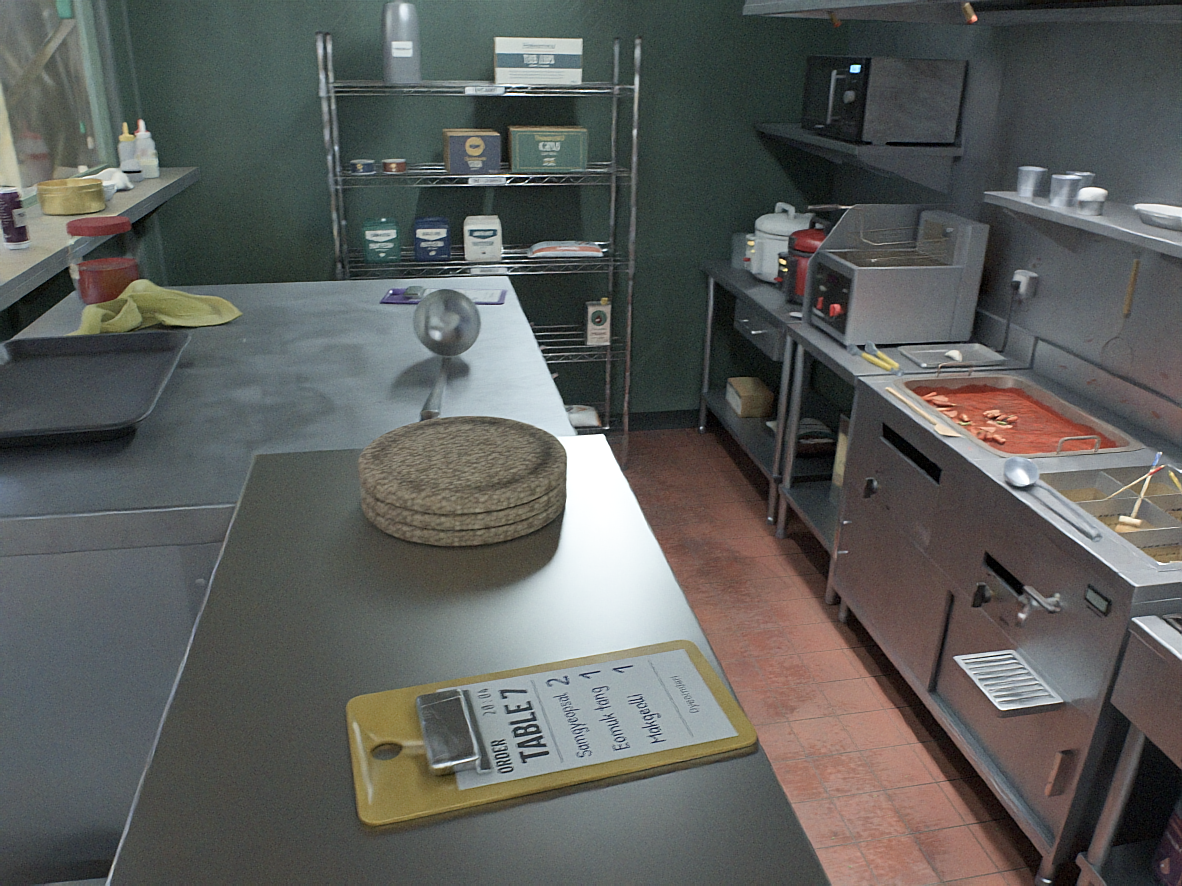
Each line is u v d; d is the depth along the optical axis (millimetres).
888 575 2686
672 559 3437
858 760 2472
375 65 3700
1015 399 2770
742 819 399
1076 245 2673
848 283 2966
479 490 609
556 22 3762
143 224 3573
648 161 4060
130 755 883
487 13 3700
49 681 835
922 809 2310
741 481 4066
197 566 815
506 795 406
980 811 2305
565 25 3773
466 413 995
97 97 3245
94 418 955
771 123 4047
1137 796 1959
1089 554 1826
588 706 461
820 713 2649
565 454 666
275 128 3723
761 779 421
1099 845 1880
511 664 497
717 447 4407
